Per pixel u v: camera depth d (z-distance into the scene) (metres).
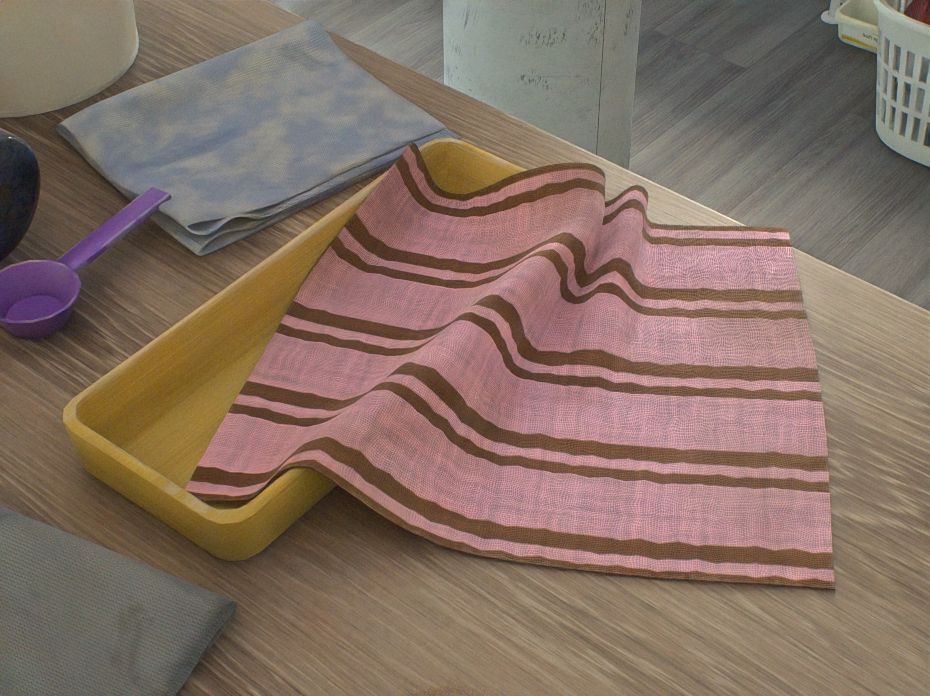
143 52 0.840
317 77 0.810
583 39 1.151
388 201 0.711
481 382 0.633
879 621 0.563
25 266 0.687
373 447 0.592
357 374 0.650
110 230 0.704
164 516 0.587
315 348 0.662
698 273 0.702
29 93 0.790
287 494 0.577
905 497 0.606
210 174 0.746
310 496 0.593
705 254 0.712
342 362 0.656
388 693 0.542
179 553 0.588
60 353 0.668
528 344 0.664
